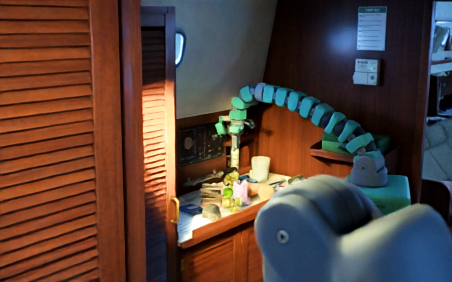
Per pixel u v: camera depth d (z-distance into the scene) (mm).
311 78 3146
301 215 350
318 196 361
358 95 2992
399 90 2854
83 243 1186
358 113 3008
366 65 2907
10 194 1040
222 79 3037
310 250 350
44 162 1084
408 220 328
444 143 5476
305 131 3223
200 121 2998
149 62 2020
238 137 3042
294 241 357
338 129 2626
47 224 1108
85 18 1109
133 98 1226
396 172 2877
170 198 2198
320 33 3070
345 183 388
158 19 2023
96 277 1221
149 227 2145
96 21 1125
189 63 2795
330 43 3043
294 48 3182
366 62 2898
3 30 985
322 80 3107
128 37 1205
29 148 1059
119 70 1186
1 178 1025
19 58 1015
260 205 2744
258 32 3146
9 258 1057
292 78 3220
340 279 335
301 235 352
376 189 2542
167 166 2161
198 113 2972
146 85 2030
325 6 3027
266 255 373
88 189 1172
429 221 330
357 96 2997
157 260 2198
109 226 1224
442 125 5519
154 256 2182
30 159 1065
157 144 2115
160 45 2058
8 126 1019
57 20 1072
